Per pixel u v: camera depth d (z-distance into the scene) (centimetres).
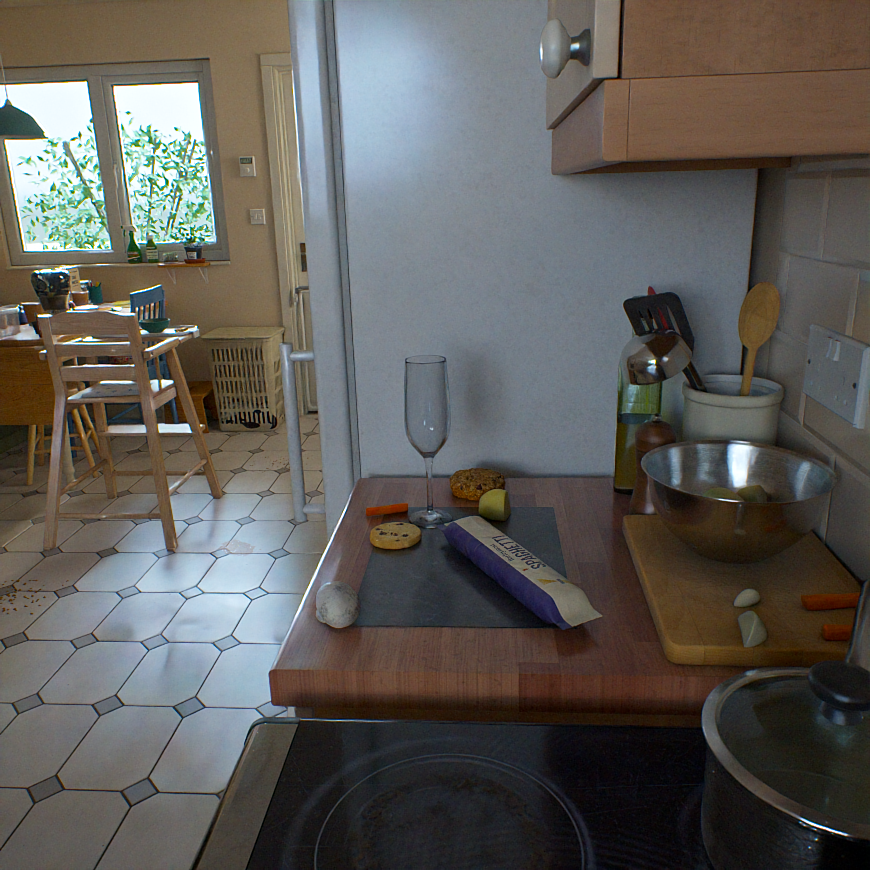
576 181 108.0
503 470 121.3
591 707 70.2
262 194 452.6
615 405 116.9
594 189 108.1
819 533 92.0
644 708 69.8
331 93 108.1
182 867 161.6
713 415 98.8
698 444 94.5
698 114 55.2
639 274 111.1
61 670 231.2
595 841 52.8
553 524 100.3
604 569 88.3
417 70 105.3
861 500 81.4
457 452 121.0
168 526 307.2
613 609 79.9
